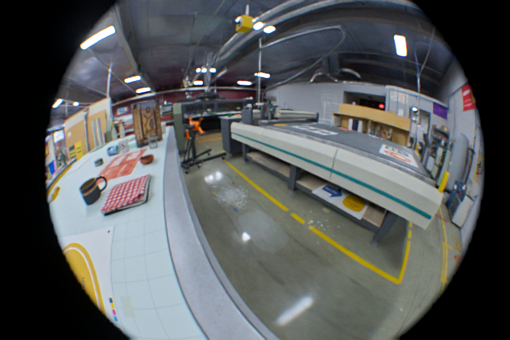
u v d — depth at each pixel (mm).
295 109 8344
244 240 1159
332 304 529
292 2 1338
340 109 4038
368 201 1235
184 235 200
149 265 120
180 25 2222
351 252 940
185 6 1396
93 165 413
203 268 149
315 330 354
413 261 528
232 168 2600
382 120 2955
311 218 1428
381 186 793
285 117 2531
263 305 593
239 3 1863
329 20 1964
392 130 2664
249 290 706
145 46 2428
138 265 110
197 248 180
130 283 72
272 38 3756
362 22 1688
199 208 1521
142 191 249
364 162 907
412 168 677
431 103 1854
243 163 2832
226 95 13748
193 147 2497
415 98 2449
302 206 1629
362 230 1161
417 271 388
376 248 895
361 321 290
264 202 1704
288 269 880
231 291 148
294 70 8203
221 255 981
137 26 1121
